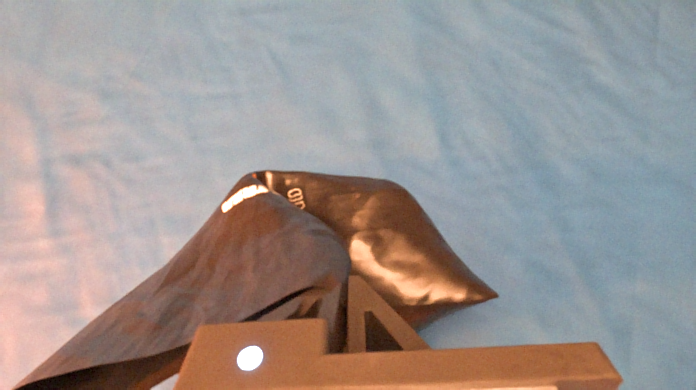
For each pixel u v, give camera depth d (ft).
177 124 0.890
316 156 0.870
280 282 0.413
